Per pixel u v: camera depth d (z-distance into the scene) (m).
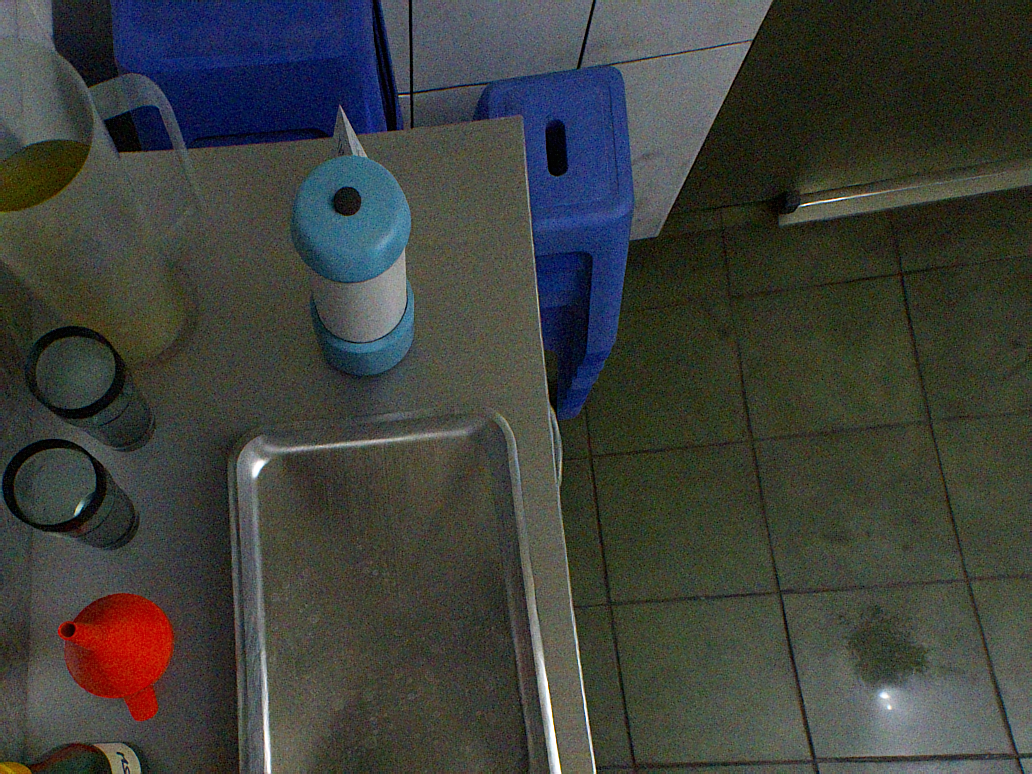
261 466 0.619
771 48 1.223
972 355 1.463
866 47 1.246
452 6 1.057
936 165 1.518
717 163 1.435
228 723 0.579
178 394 0.638
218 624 0.595
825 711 1.347
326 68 0.728
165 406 0.636
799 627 1.378
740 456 1.448
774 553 1.407
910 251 1.510
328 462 0.618
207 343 0.646
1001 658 1.353
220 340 0.646
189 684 0.587
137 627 0.569
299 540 0.605
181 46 0.727
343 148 0.605
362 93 0.758
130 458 0.628
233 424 0.630
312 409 0.629
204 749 0.576
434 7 1.056
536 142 1.019
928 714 1.339
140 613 0.579
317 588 0.596
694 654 1.377
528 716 0.564
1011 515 1.401
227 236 0.665
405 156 0.671
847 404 1.457
